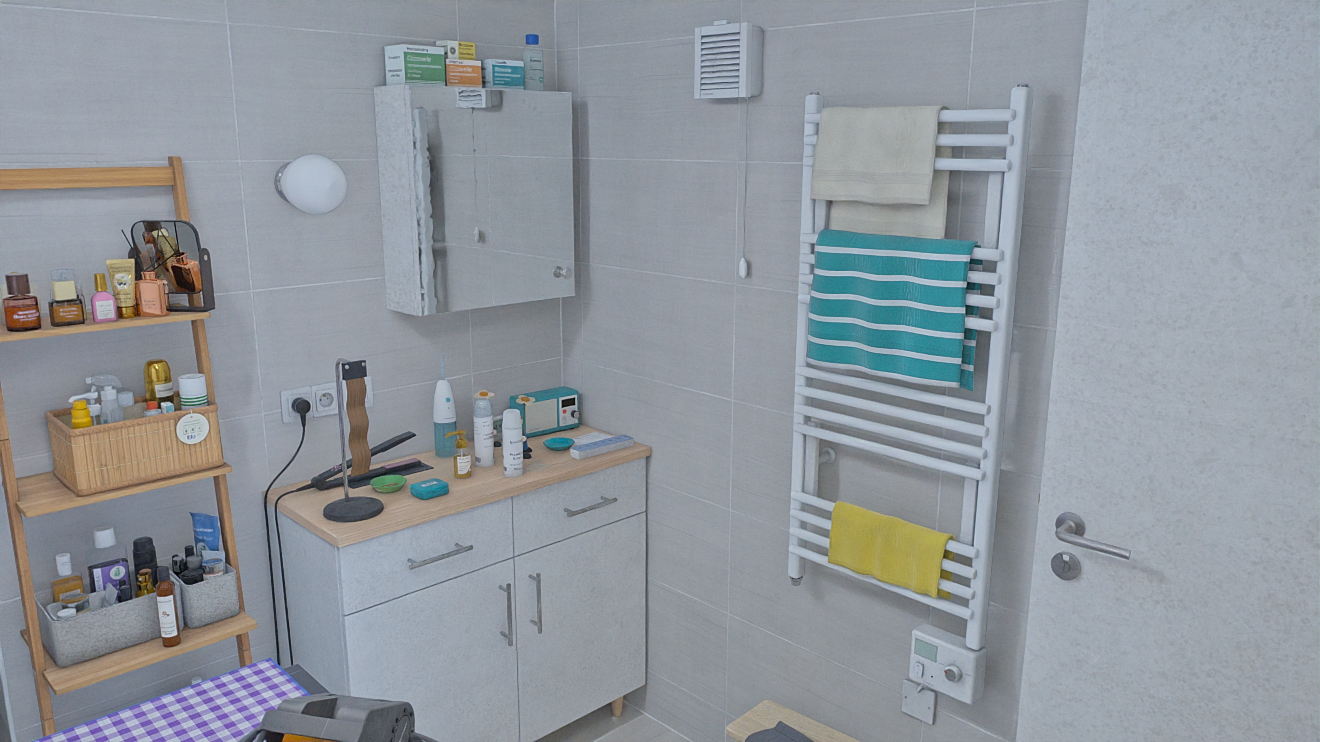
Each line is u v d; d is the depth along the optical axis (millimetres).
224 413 2313
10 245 1959
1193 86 1487
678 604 2794
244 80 2219
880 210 2038
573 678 2721
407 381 2643
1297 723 1531
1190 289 1536
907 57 2011
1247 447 1516
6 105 1916
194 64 2140
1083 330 1662
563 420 2893
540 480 2499
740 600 2610
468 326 2750
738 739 2375
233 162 2232
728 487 2577
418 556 2295
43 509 1866
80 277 2055
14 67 1914
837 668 2404
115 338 2121
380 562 2226
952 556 2029
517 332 2872
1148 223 1563
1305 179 1408
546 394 2859
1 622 2059
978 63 1904
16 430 2020
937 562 2018
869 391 2207
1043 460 1935
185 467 2056
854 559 2161
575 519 2626
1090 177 1613
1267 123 1429
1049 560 1771
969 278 1875
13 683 2095
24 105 1936
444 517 2328
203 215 2206
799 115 2227
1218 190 1487
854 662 2362
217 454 2098
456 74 2481
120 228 2092
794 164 2259
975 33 1898
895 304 1986
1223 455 1542
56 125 1980
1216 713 1613
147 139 2100
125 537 2204
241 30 2197
